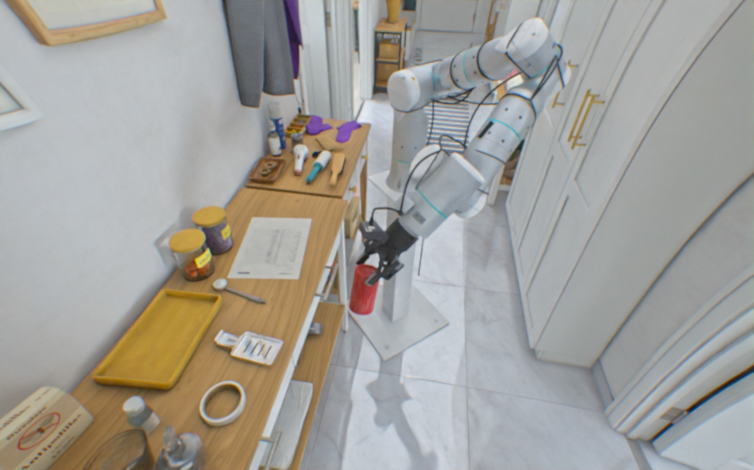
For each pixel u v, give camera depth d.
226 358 0.951
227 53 1.344
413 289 2.178
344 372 1.798
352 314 2.035
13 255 0.757
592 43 1.570
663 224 1.302
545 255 1.785
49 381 0.863
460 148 3.498
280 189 1.524
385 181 1.524
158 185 1.074
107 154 0.903
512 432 1.616
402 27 4.118
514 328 2.009
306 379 1.535
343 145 1.812
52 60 0.790
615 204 1.280
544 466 1.529
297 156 1.608
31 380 0.832
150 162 1.035
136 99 0.969
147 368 0.924
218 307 1.051
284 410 1.419
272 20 1.340
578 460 1.554
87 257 0.885
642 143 1.145
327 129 1.928
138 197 1.007
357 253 2.415
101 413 0.858
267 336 1.000
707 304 1.221
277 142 1.671
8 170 0.736
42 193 0.783
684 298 1.328
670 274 1.399
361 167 1.957
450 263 2.364
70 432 0.809
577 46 1.751
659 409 1.470
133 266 1.020
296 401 1.444
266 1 1.304
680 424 1.489
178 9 1.092
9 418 0.735
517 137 0.976
